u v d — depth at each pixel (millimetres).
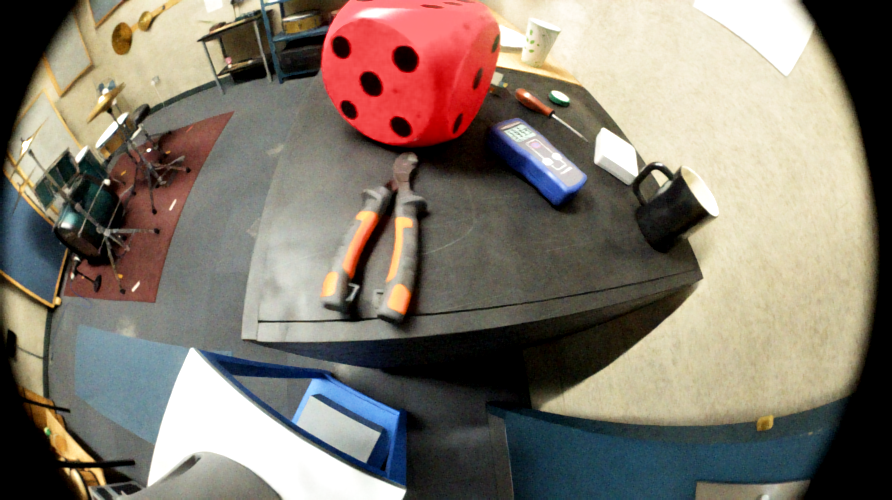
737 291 207
